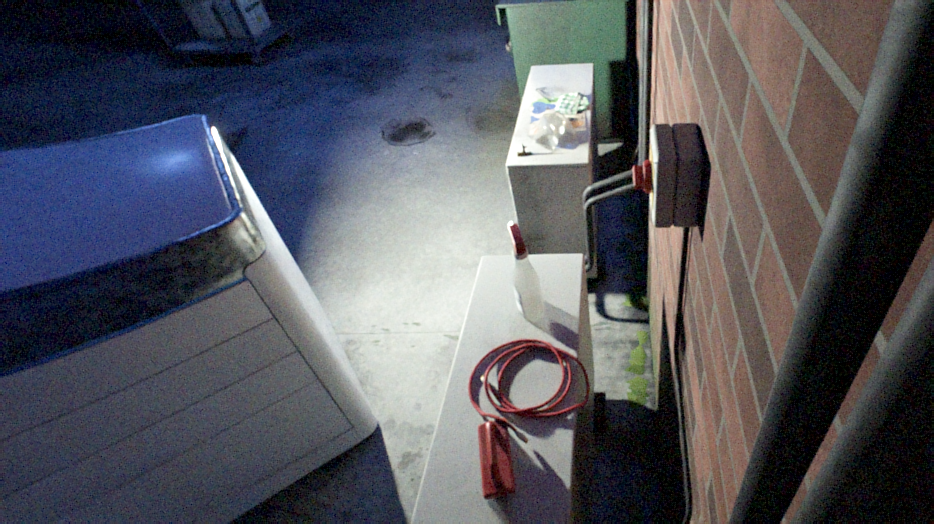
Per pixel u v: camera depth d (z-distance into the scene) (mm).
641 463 1703
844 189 168
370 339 2163
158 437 1329
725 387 599
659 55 1372
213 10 4495
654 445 1745
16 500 1246
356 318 2255
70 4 5942
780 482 284
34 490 1251
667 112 1189
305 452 1661
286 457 1623
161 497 1430
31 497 1257
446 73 4151
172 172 1348
